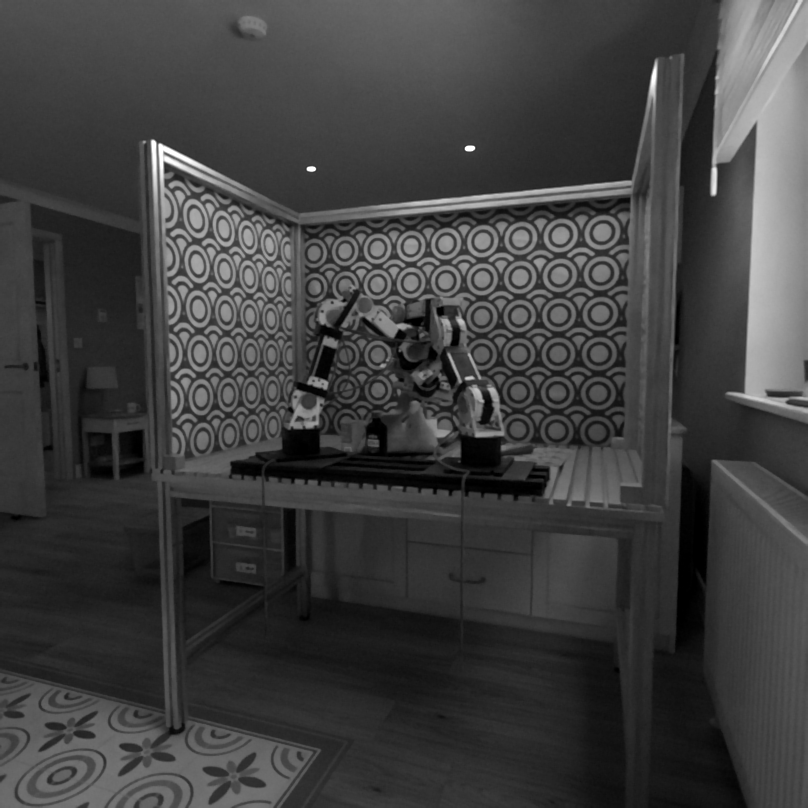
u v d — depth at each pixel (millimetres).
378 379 2108
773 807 940
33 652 1996
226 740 1526
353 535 2346
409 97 2938
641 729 1156
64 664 1916
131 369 5569
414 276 2034
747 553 1133
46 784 1369
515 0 2154
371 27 2325
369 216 2031
